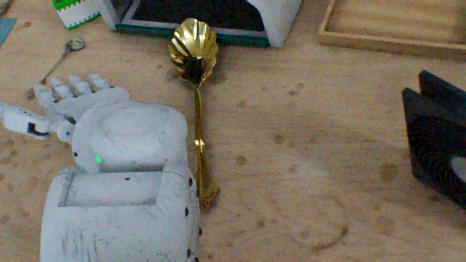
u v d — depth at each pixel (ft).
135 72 2.672
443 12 2.372
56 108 2.266
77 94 2.542
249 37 2.531
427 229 1.944
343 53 2.419
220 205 2.201
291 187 2.162
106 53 2.786
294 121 2.309
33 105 2.734
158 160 1.781
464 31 2.296
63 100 2.377
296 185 2.161
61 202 1.613
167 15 2.763
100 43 2.833
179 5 2.777
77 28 2.935
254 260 2.051
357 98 2.287
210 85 2.516
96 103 2.261
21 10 3.133
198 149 2.316
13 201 2.469
